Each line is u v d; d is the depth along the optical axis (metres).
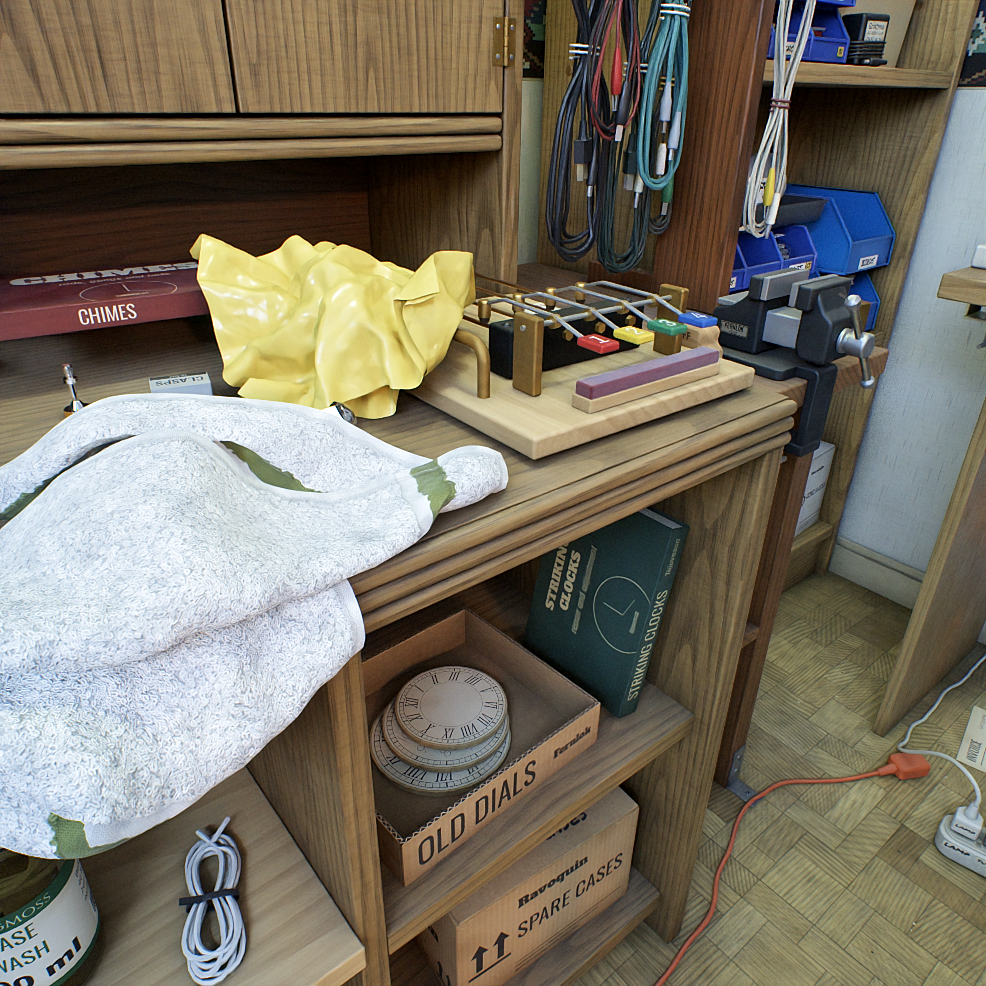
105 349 0.658
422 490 0.396
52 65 0.477
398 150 0.647
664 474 0.492
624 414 0.498
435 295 0.502
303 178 0.868
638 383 0.509
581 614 0.740
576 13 0.664
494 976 0.748
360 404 0.525
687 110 0.817
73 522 0.309
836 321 0.639
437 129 0.663
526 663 0.739
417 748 0.666
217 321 0.535
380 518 0.383
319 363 0.491
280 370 0.535
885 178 1.254
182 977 0.483
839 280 0.656
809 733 1.181
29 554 0.307
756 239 1.081
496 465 0.422
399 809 0.622
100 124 0.504
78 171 0.727
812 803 1.064
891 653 1.355
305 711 0.452
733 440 0.538
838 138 1.294
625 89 0.676
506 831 0.611
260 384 0.502
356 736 0.433
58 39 0.474
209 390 0.522
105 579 0.289
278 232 0.873
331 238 0.917
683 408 0.538
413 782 0.640
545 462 0.470
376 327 0.489
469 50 0.655
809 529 1.502
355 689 0.418
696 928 0.897
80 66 0.486
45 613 0.269
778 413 0.559
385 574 0.367
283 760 0.530
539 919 0.754
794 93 1.330
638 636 0.688
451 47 0.643
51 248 0.737
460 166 0.772
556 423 0.475
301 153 0.596
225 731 0.302
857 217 1.290
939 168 1.222
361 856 0.479
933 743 1.167
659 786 0.807
